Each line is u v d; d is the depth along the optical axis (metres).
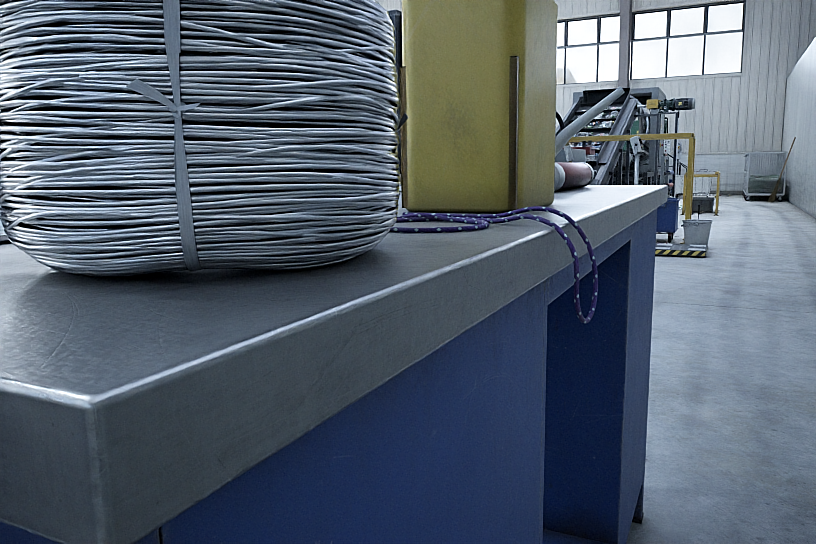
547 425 1.257
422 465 0.361
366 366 0.254
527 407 0.560
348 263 0.343
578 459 1.240
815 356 3.048
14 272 0.330
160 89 0.262
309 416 0.220
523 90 0.673
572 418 1.233
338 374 0.235
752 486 1.831
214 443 0.178
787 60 17.671
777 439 2.140
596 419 1.213
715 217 11.054
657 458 2.018
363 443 0.298
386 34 0.331
